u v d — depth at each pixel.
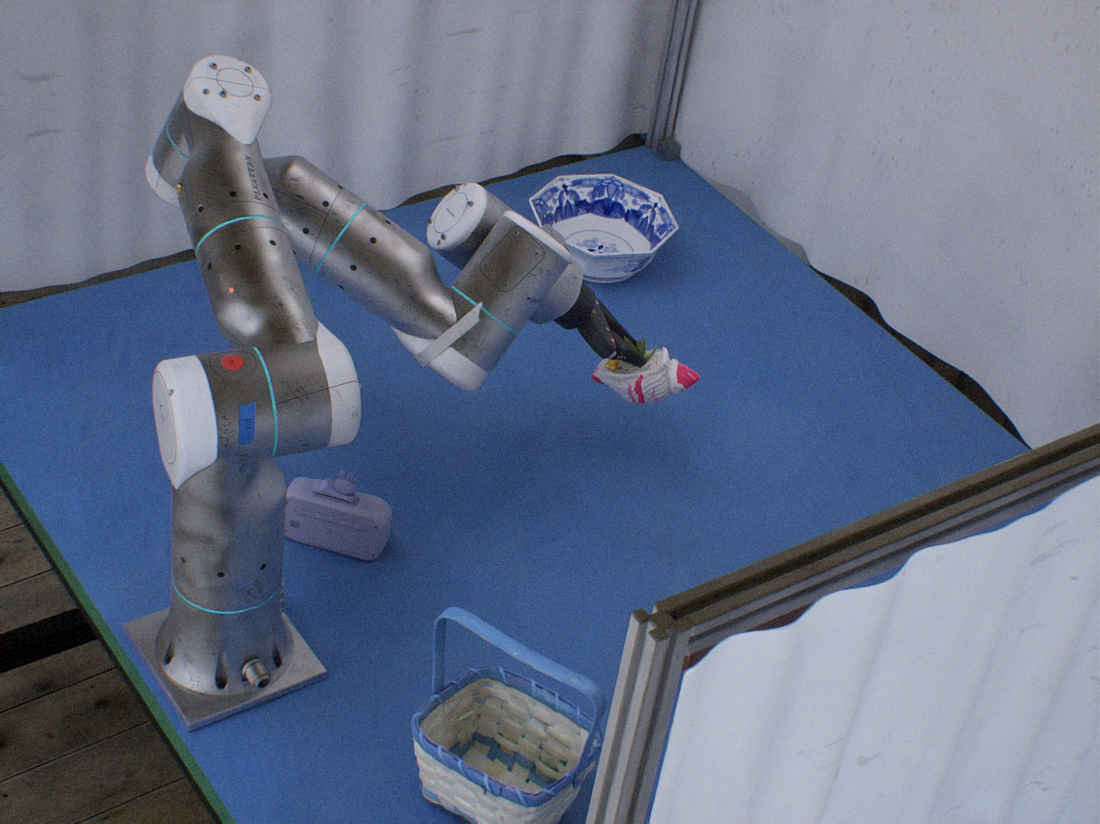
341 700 2.204
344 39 2.785
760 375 2.796
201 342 2.690
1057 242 2.632
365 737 2.166
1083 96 2.517
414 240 2.269
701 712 1.269
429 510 2.477
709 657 1.224
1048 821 1.761
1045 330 2.688
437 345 2.246
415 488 2.507
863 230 2.943
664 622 1.236
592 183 3.008
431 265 2.264
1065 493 1.395
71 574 2.316
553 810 2.034
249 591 2.096
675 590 2.418
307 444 1.998
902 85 2.775
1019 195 2.660
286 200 2.226
